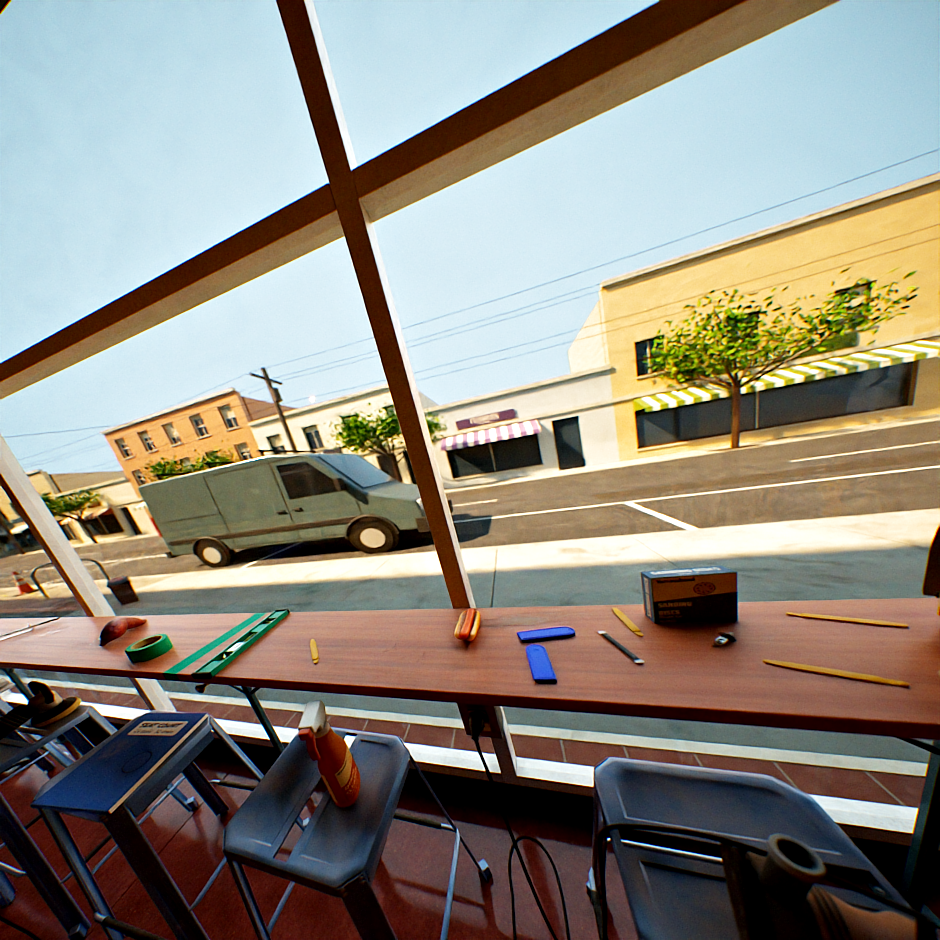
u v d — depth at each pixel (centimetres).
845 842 46.6
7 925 105.9
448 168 61.2
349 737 138.4
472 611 78.7
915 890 73.3
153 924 99.4
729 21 46.1
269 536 584.3
